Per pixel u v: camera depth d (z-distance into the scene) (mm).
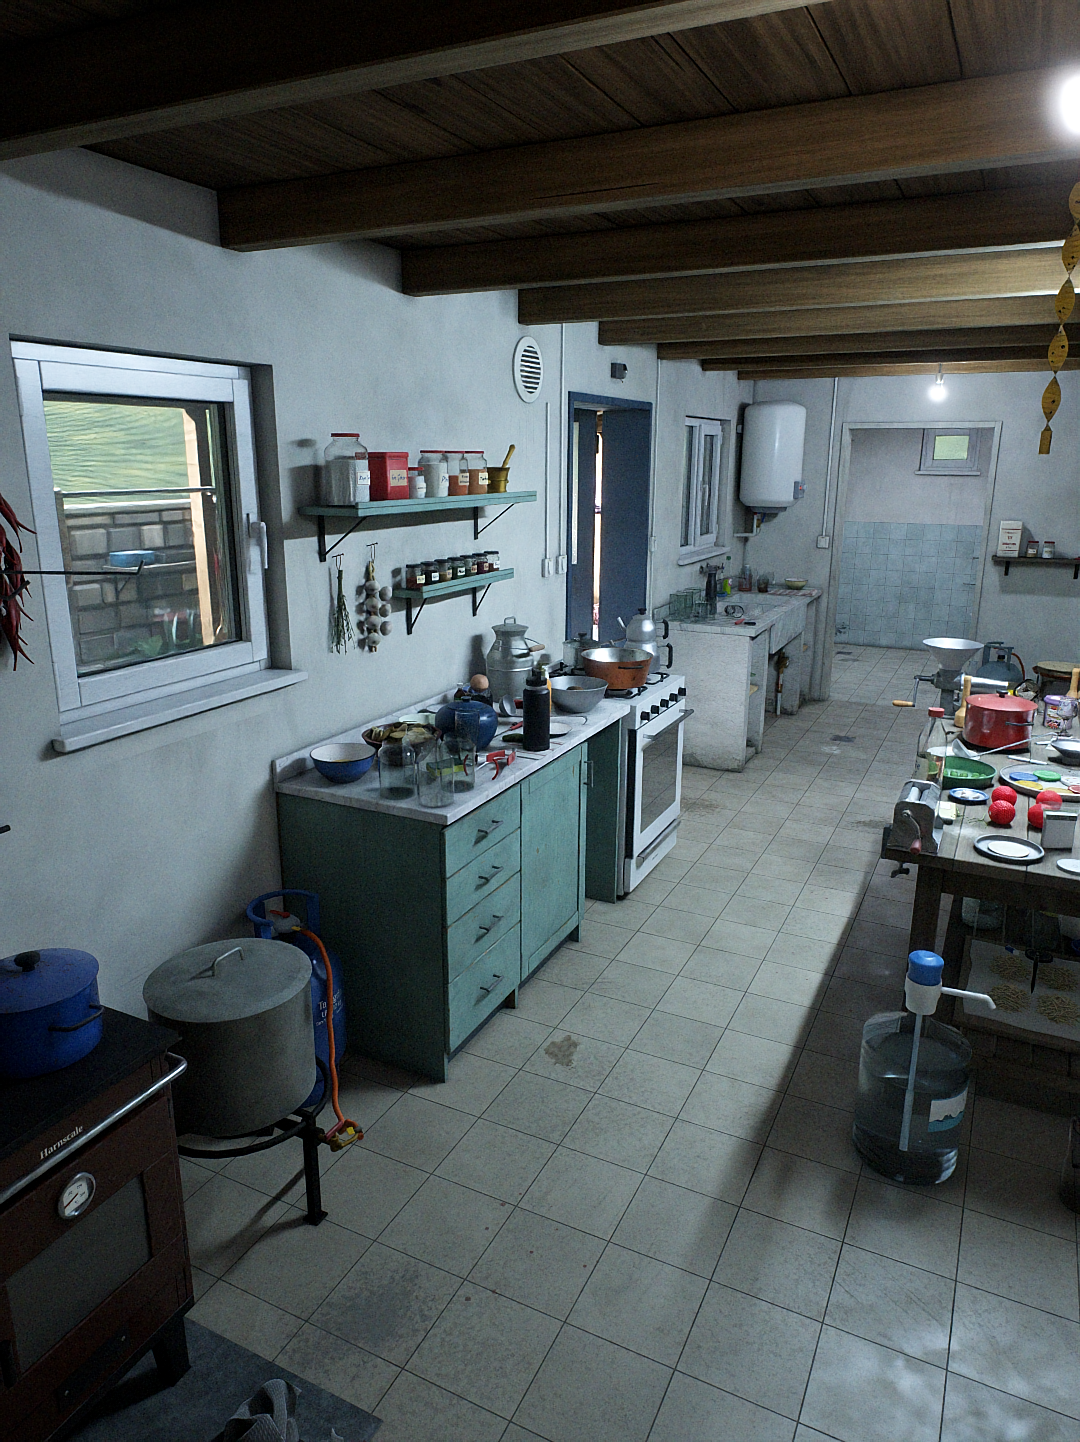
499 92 1775
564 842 3463
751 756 6018
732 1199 2447
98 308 2189
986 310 3867
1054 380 2123
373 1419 1883
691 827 4894
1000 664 6571
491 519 3900
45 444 2171
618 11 1160
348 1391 1942
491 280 3039
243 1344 2043
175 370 2495
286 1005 2229
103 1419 1880
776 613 6066
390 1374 1978
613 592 5631
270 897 2805
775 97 1799
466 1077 2922
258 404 2752
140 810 2473
